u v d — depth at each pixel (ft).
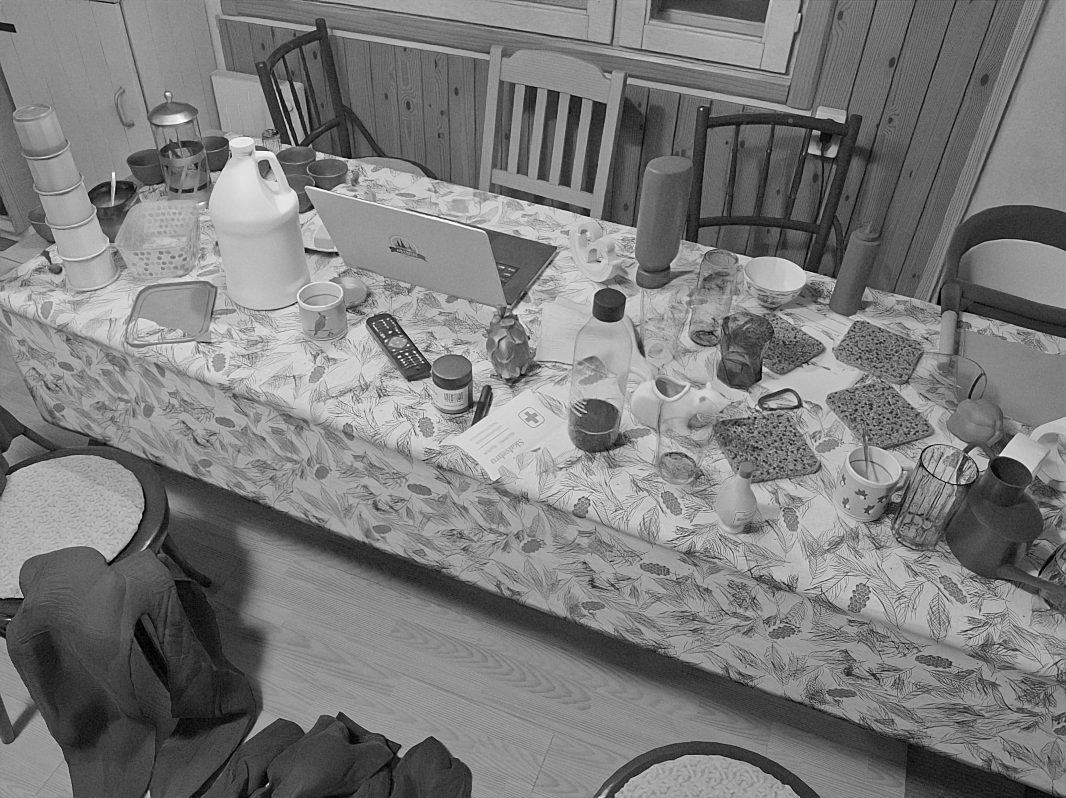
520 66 7.250
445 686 5.969
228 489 5.371
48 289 5.212
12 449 7.573
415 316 5.120
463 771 5.363
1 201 10.048
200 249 5.624
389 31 8.184
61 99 8.651
